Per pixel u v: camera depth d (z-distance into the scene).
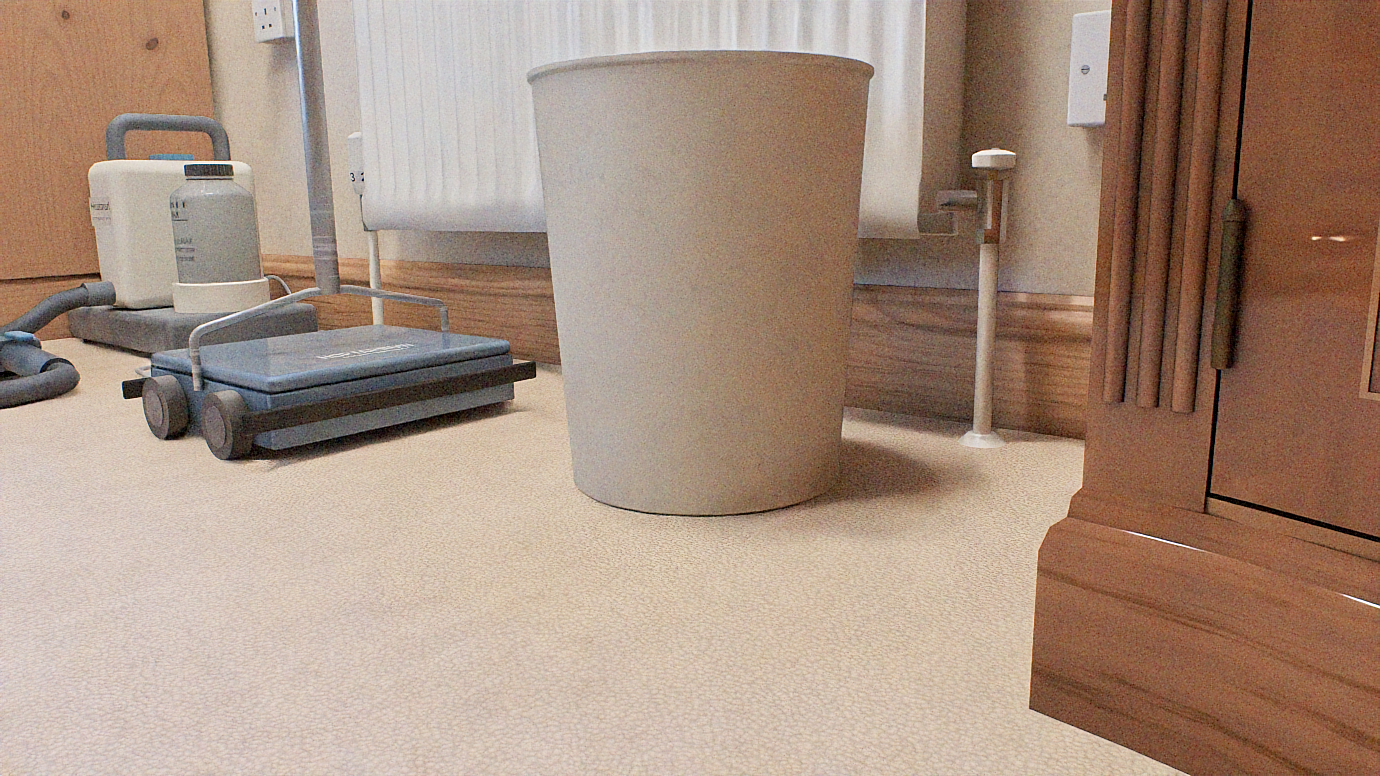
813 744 0.375
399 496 0.697
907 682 0.421
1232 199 0.322
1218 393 0.344
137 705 0.411
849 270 0.665
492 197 1.113
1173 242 0.341
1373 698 0.292
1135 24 0.337
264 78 1.610
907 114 0.776
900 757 0.365
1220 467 0.340
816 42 0.824
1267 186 0.316
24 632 0.482
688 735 0.383
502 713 0.401
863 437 0.844
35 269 1.508
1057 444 0.811
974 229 0.874
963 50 0.814
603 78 0.586
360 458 0.802
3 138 1.455
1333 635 0.301
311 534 0.620
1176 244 0.341
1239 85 0.318
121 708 0.408
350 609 0.506
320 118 0.889
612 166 0.598
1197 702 0.344
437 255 1.385
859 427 0.881
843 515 0.641
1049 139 0.820
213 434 0.802
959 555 0.567
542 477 0.739
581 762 0.365
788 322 0.623
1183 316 0.339
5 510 0.677
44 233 1.512
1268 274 0.319
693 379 0.618
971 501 0.666
